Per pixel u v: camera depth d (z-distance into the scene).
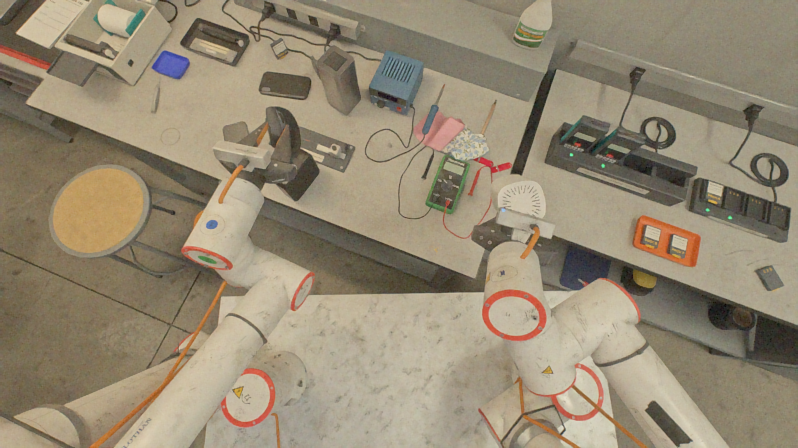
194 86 1.118
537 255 0.592
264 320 0.577
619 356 0.478
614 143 0.912
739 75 0.947
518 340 0.462
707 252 0.982
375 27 1.053
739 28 0.843
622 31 0.957
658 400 0.457
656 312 1.617
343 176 1.039
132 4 1.113
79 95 1.108
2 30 1.221
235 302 1.008
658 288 1.645
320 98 1.108
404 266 1.670
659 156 0.965
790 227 1.001
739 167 1.042
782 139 1.080
